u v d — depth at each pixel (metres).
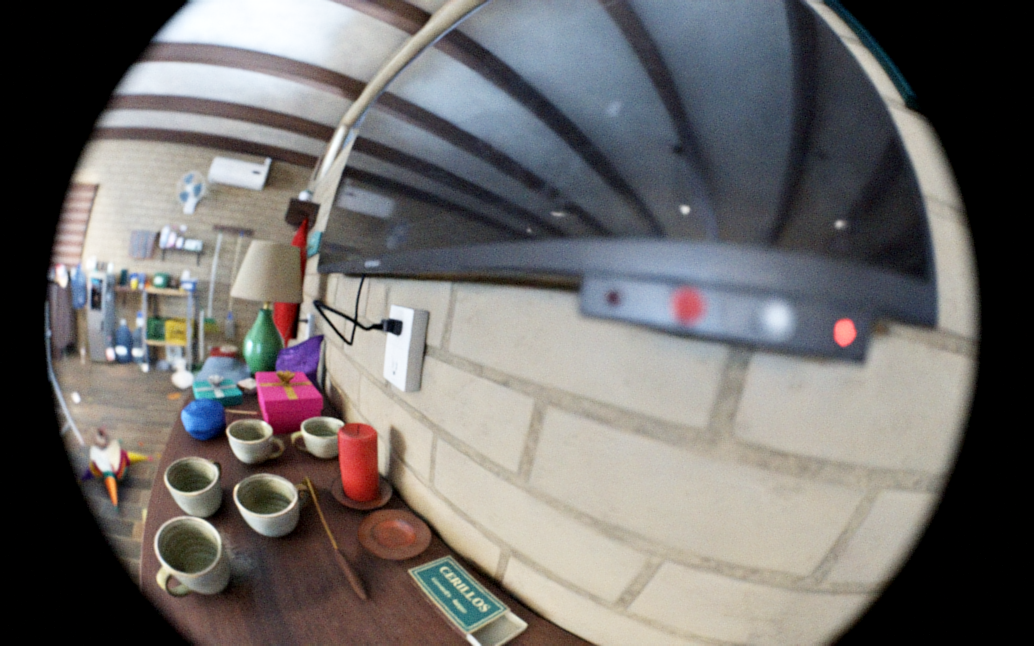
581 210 0.143
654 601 0.140
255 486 0.250
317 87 1.233
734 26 0.063
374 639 0.127
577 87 0.146
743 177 0.087
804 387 0.112
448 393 0.336
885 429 0.058
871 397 0.073
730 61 0.076
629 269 0.125
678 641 0.105
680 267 0.109
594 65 0.137
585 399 0.223
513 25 0.205
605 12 0.126
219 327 2.238
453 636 0.161
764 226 0.082
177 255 1.637
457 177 0.223
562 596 0.199
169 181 1.262
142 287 1.247
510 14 0.213
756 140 0.079
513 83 0.190
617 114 0.128
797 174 0.068
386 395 0.456
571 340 0.233
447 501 0.335
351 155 0.593
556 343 0.243
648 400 0.187
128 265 1.032
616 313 0.114
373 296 0.518
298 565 0.189
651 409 0.184
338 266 0.465
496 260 0.183
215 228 1.982
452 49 0.300
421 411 0.376
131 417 0.619
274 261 0.683
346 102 1.663
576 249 0.145
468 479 0.304
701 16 0.076
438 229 0.232
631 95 0.121
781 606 0.061
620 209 0.128
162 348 1.576
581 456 0.216
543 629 0.184
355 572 0.210
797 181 0.069
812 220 0.066
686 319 0.093
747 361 0.144
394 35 0.982
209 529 0.124
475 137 0.214
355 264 0.387
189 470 0.190
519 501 0.253
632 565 0.166
